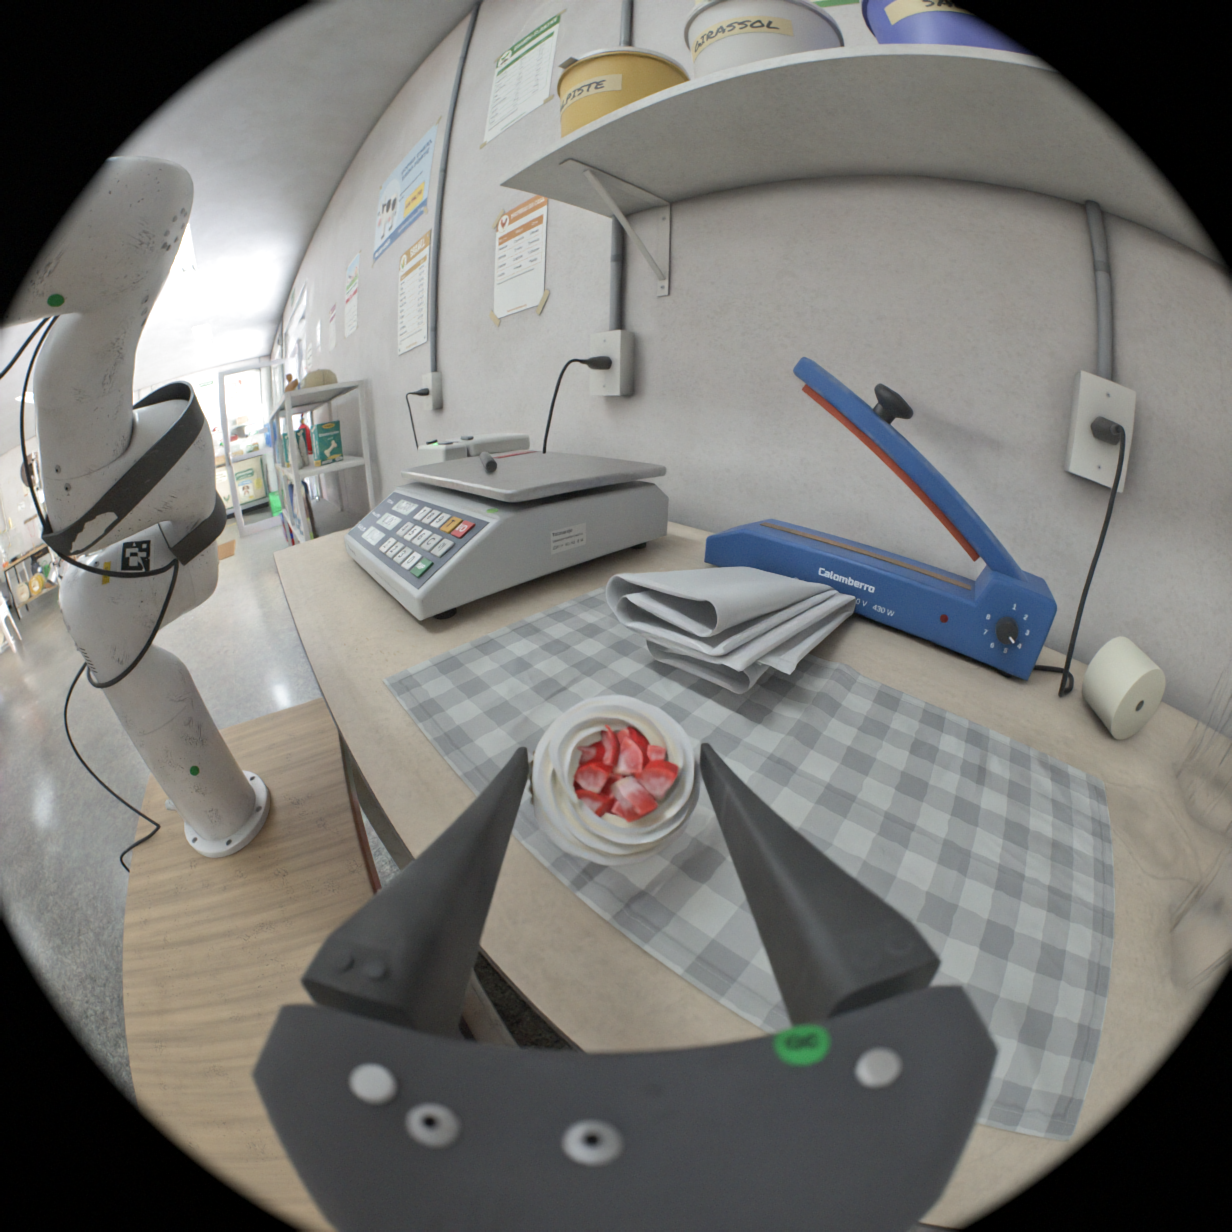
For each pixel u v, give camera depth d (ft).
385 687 0.999
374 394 5.233
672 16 0.790
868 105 0.547
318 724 1.528
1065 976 0.278
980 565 1.413
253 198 3.748
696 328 1.910
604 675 1.081
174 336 8.566
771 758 0.825
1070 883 0.425
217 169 2.174
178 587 0.765
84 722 3.299
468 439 2.311
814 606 1.230
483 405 3.382
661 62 0.811
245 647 6.008
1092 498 0.969
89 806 2.193
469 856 0.294
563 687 1.033
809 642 1.018
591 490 1.647
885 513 1.649
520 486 1.342
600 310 2.244
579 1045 0.362
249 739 1.374
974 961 0.379
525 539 1.407
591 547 1.650
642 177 1.364
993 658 1.061
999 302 0.946
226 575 9.246
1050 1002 0.255
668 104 0.773
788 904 0.240
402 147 2.954
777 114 0.744
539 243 2.310
